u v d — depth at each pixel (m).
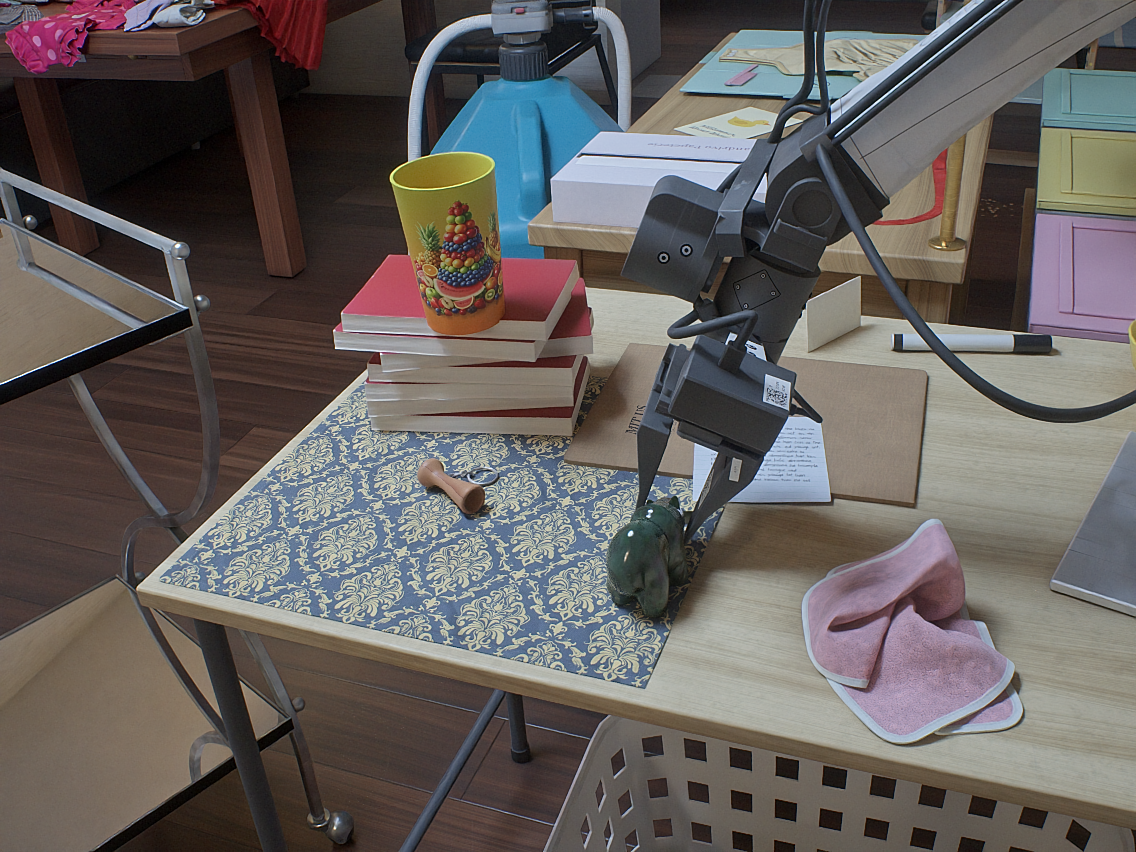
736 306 0.744
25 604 1.990
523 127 2.035
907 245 1.193
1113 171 1.654
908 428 0.952
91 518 2.210
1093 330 1.238
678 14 5.856
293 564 0.849
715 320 0.672
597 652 0.748
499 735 1.664
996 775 0.641
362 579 0.829
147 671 1.469
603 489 0.909
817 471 0.905
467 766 1.616
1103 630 0.736
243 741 0.946
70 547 2.130
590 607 0.787
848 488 0.883
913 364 1.056
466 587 0.814
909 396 0.997
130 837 1.254
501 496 0.909
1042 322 1.255
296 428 2.460
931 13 3.458
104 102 3.788
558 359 0.962
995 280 2.890
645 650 0.746
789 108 0.718
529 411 0.989
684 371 0.685
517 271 0.999
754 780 1.363
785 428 0.963
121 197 3.878
